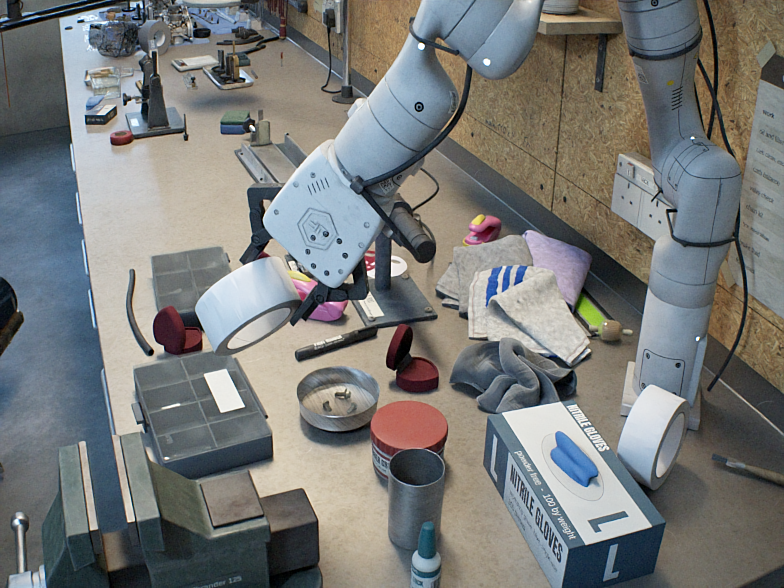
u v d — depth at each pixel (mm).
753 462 1037
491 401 1125
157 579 759
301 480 1004
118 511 2275
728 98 1077
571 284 1369
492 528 939
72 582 727
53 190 4316
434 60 737
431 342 1279
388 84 738
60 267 3545
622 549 841
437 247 1565
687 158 983
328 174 784
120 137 2036
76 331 3093
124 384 1162
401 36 2087
